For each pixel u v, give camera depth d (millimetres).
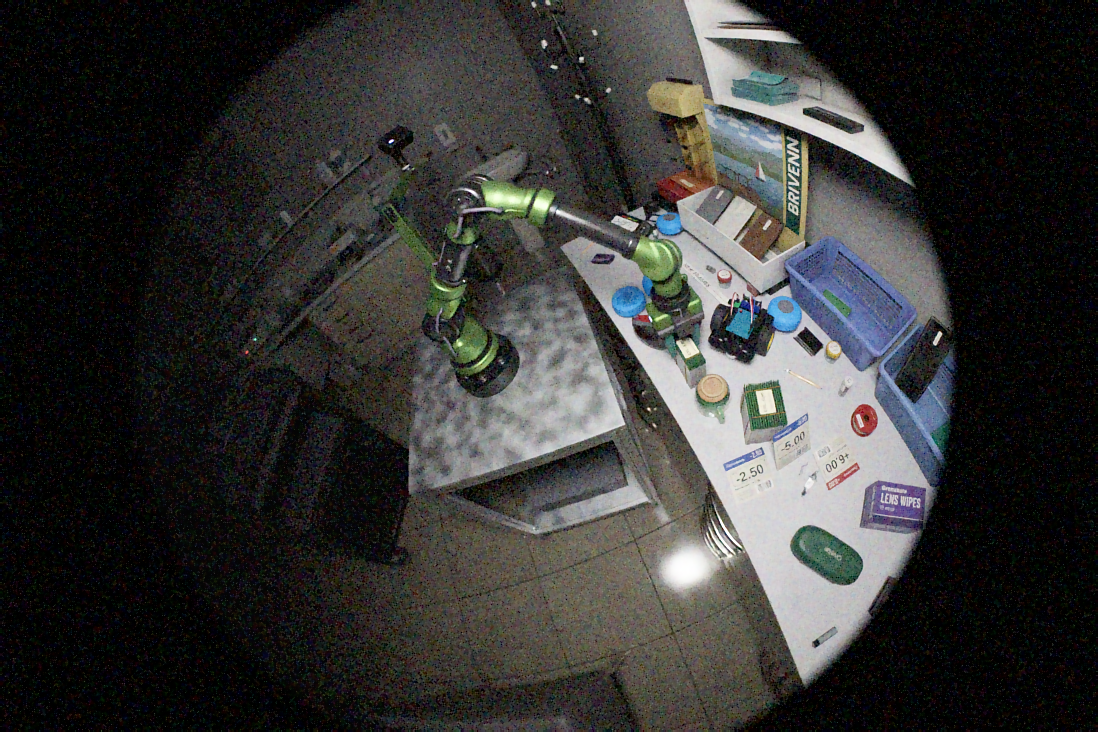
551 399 775
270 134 1426
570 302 924
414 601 1436
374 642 1336
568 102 1700
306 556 1894
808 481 441
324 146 1705
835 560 323
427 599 1423
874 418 411
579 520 1273
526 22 1235
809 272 621
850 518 369
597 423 696
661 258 469
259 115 1274
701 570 1069
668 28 571
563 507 1321
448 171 2215
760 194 628
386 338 2453
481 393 842
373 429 1542
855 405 462
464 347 756
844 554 319
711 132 645
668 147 1111
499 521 1084
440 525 1657
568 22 946
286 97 1289
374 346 2466
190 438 2630
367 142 1825
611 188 2095
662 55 701
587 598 1186
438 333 704
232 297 2146
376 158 1942
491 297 2563
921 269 333
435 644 1252
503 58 1653
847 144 267
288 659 1370
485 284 2701
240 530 2491
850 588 300
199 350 2279
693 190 855
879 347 477
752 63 405
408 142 780
